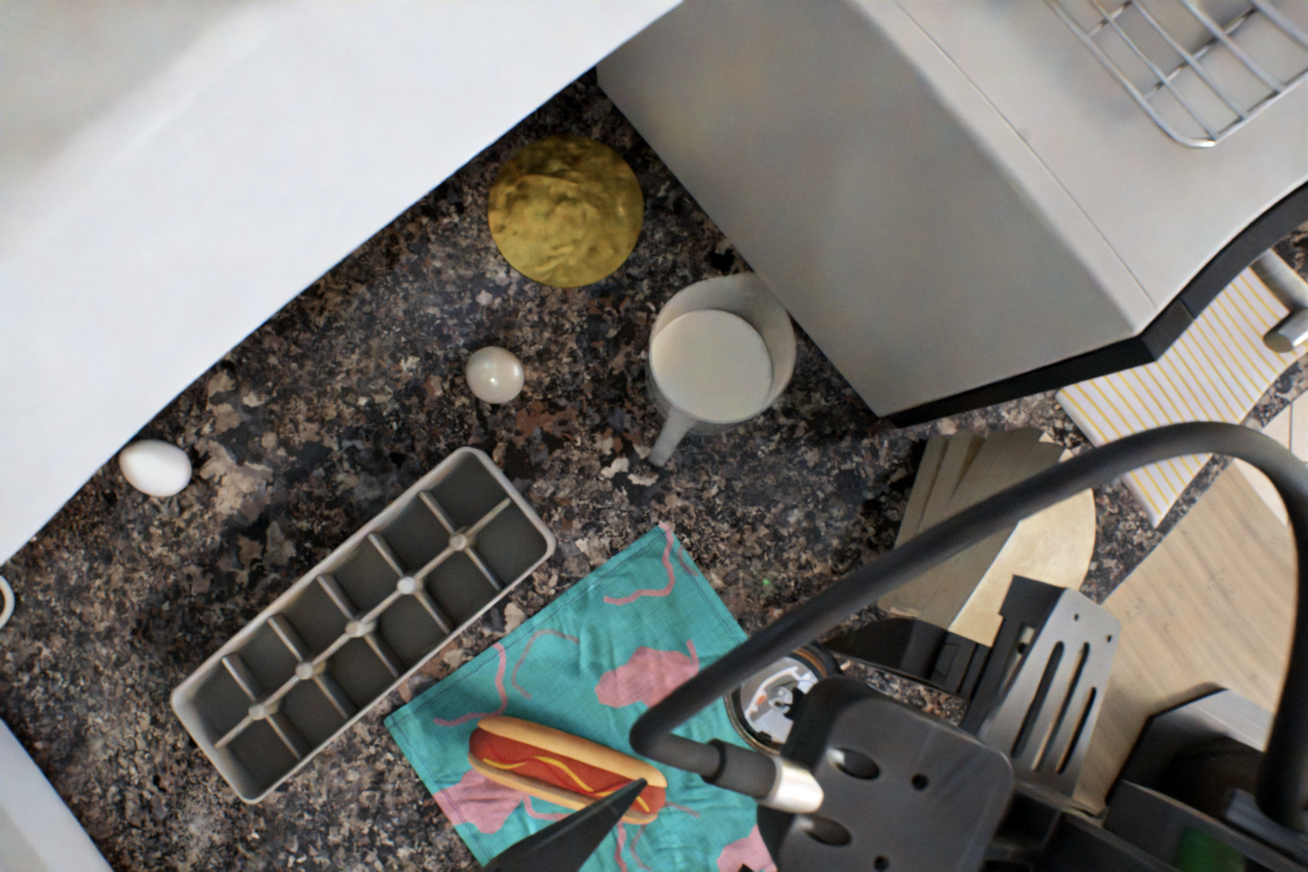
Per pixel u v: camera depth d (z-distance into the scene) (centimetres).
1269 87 25.0
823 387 57.1
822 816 15.7
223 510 56.3
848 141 33.9
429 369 57.1
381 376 57.0
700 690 13.5
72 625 55.5
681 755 14.2
